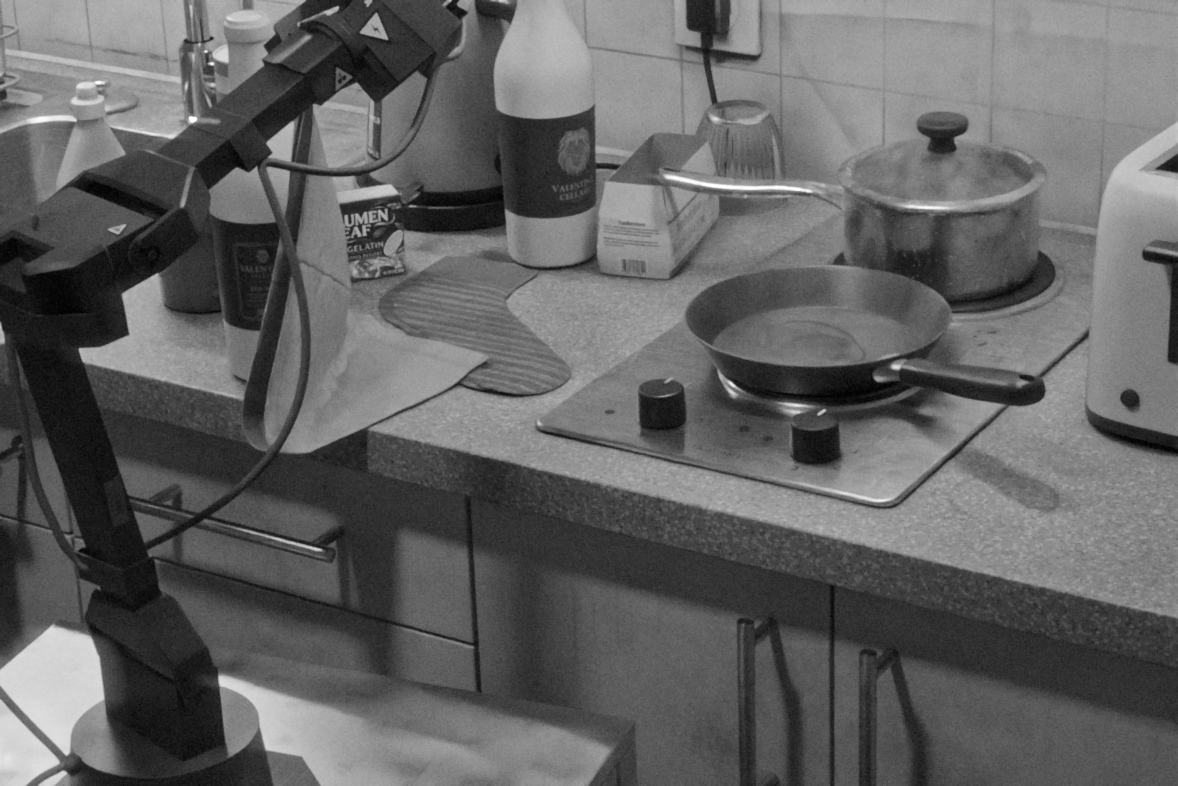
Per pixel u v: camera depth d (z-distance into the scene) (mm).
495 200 2434
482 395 2103
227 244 2092
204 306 2267
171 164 1705
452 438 2035
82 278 1638
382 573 2148
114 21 2863
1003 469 1955
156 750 1818
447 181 2418
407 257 2372
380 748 1967
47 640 2128
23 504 2339
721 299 2163
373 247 2316
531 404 2085
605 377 2111
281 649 2239
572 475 1971
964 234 2176
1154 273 1924
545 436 2032
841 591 1923
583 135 2295
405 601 2146
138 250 1662
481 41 2389
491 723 1992
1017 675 1872
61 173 2617
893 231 2189
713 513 1916
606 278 2312
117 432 2246
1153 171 1945
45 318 1655
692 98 2527
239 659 2091
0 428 2319
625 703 2066
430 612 2137
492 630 2110
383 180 2447
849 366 2015
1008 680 1877
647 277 2307
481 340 2187
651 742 2067
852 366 2015
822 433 1953
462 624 2124
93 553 1778
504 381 2111
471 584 2106
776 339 2133
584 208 2321
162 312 2278
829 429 1954
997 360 2114
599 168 2546
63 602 2358
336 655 2208
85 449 1710
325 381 2114
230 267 2100
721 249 2363
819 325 2155
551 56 2260
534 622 2084
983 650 1879
